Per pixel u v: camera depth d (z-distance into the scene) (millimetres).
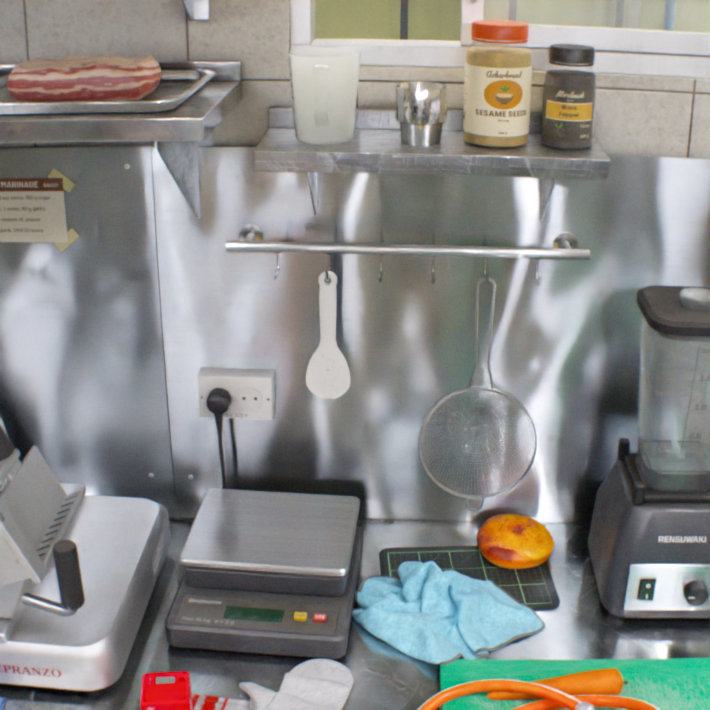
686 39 1502
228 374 1682
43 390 1741
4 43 1522
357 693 1392
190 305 1666
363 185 1574
